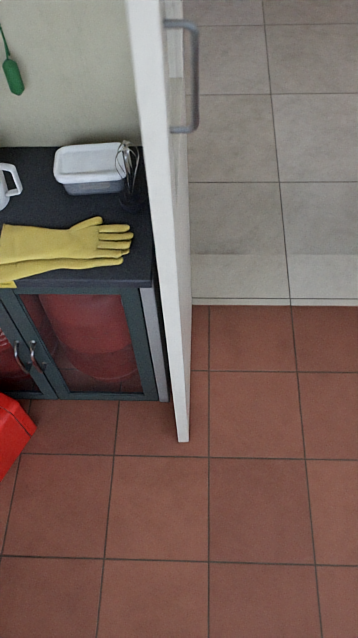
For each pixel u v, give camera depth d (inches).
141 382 64.33
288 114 98.37
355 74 103.92
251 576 58.13
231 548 59.69
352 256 80.60
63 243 45.37
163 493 63.14
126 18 41.82
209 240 83.25
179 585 57.92
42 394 68.22
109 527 61.34
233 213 86.03
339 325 74.35
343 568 58.22
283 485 63.13
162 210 30.51
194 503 62.41
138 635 55.59
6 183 50.30
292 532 60.35
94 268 44.61
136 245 45.76
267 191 88.32
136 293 47.53
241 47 110.01
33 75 46.32
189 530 60.85
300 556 59.01
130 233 45.79
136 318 51.23
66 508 62.63
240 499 62.46
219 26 114.34
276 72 105.16
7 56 43.07
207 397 69.37
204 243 82.97
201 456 65.31
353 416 67.30
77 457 65.80
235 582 57.88
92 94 47.76
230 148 94.11
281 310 75.99
